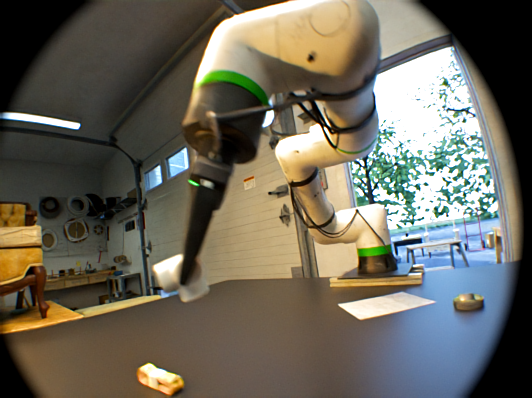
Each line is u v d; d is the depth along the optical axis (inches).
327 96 12.27
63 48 75.69
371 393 10.94
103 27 73.16
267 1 76.01
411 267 33.99
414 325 17.60
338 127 18.27
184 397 13.13
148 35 82.09
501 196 46.09
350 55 9.35
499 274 24.08
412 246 74.62
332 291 34.07
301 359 15.95
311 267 74.19
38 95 95.49
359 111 15.01
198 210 9.00
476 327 14.33
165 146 121.18
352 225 35.82
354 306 25.44
